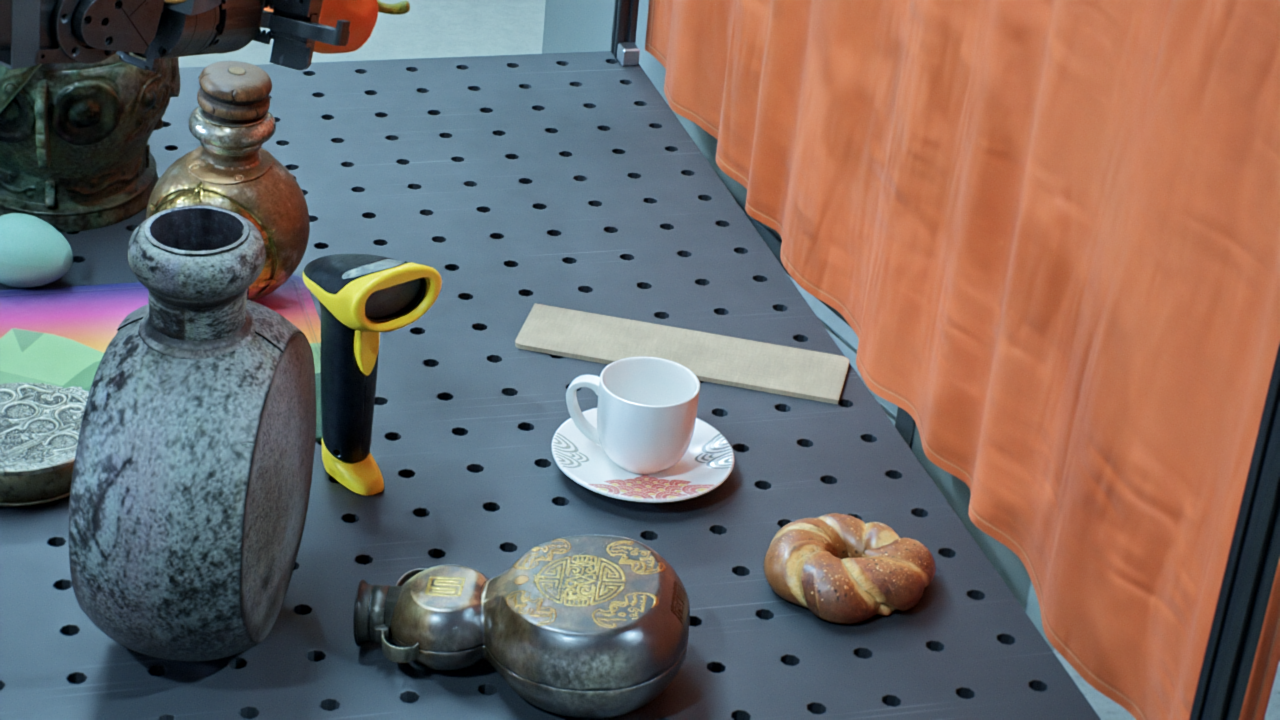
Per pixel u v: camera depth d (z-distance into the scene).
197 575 1.485
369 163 2.270
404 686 1.597
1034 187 1.673
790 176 2.150
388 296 1.709
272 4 1.699
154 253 1.476
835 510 1.807
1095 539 1.613
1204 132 1.452
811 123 2.056
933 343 1.870
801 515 1.799
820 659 1.648
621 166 2.295
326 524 1.754
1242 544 1.388
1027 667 1.653
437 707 1.580
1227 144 1.438
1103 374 1.585
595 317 2.031
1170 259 1.499
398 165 2.270
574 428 1.858
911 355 1.916
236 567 1.491
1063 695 1.628
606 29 2.685
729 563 1.740
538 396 1.924
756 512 1.799
